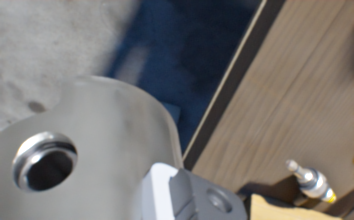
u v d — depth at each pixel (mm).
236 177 426
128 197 102
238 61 373
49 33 1395
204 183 101
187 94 1489
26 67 1509
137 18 1311
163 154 121
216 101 412
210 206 95
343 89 335
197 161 418
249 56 341
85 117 115
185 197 97
